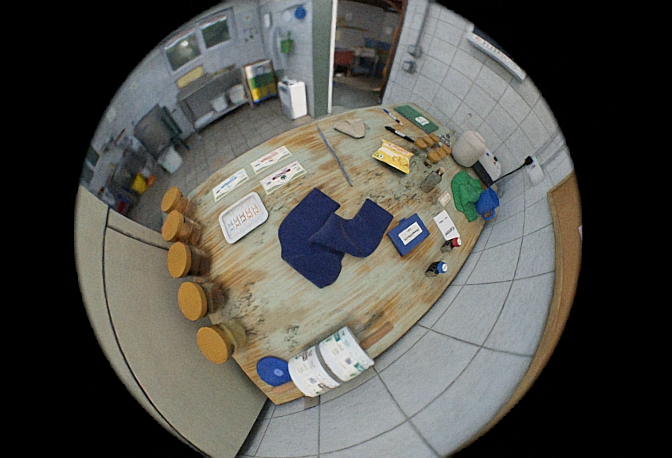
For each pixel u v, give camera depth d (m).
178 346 0.151
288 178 0.396
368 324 0.300
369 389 0.186
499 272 0.187
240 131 1.637
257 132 1.615
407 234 0.348
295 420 0.152
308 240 0.324
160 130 0.906
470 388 0.060
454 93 0.384
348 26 1.084
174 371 0.096
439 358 0.157
